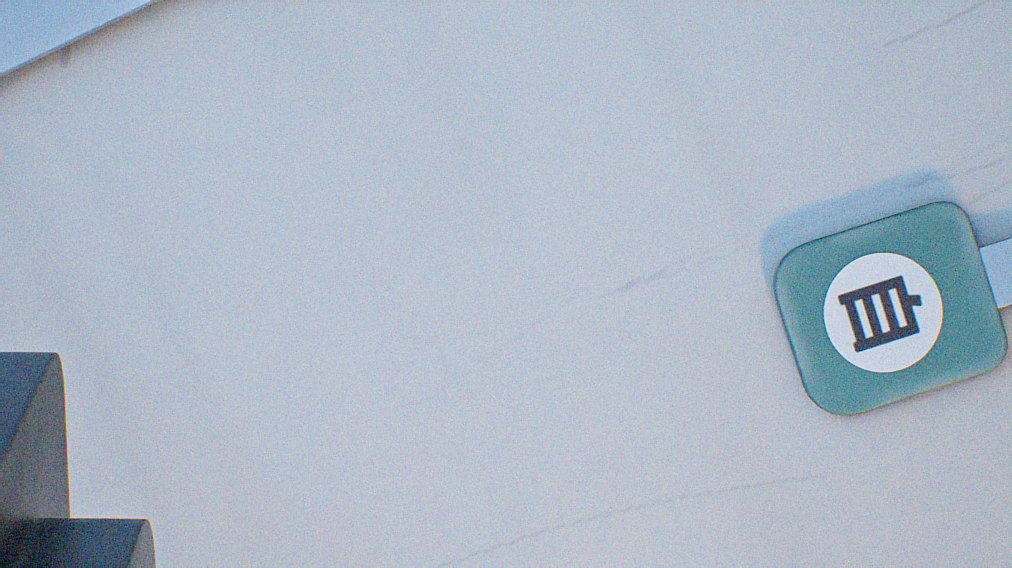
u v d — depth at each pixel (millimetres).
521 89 373
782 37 373
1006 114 374
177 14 373
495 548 374
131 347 374
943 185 374
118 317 374
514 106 373
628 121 373
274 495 374
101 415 374
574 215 374
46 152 373
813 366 371
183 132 373
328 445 374
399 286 374
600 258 374
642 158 373
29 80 373
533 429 374
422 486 374
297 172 373
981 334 371
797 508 374
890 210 374
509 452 374
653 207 374
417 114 373
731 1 373
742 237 374
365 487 374
